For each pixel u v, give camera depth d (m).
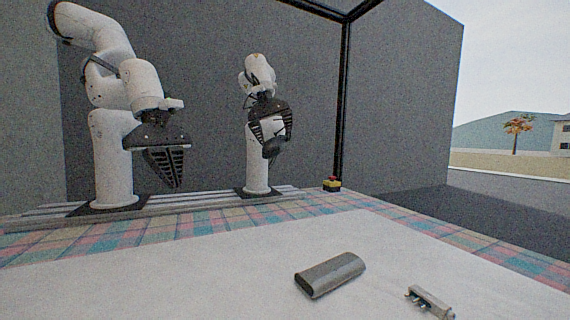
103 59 0.501
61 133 1.939
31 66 1.561
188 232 0.552
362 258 0.456
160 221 0.615
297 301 0.329
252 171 0.828
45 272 0.376
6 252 0.434
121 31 0.577
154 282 0.360
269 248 0.484
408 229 0.618
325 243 0.517
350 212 0.748
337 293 0.349
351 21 1.064
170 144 0.465
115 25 0.570
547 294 0.364
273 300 0.329
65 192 1.993
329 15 1.019
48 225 0.546
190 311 0.303
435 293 0.357
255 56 0.644
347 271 0.378
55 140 1.846
